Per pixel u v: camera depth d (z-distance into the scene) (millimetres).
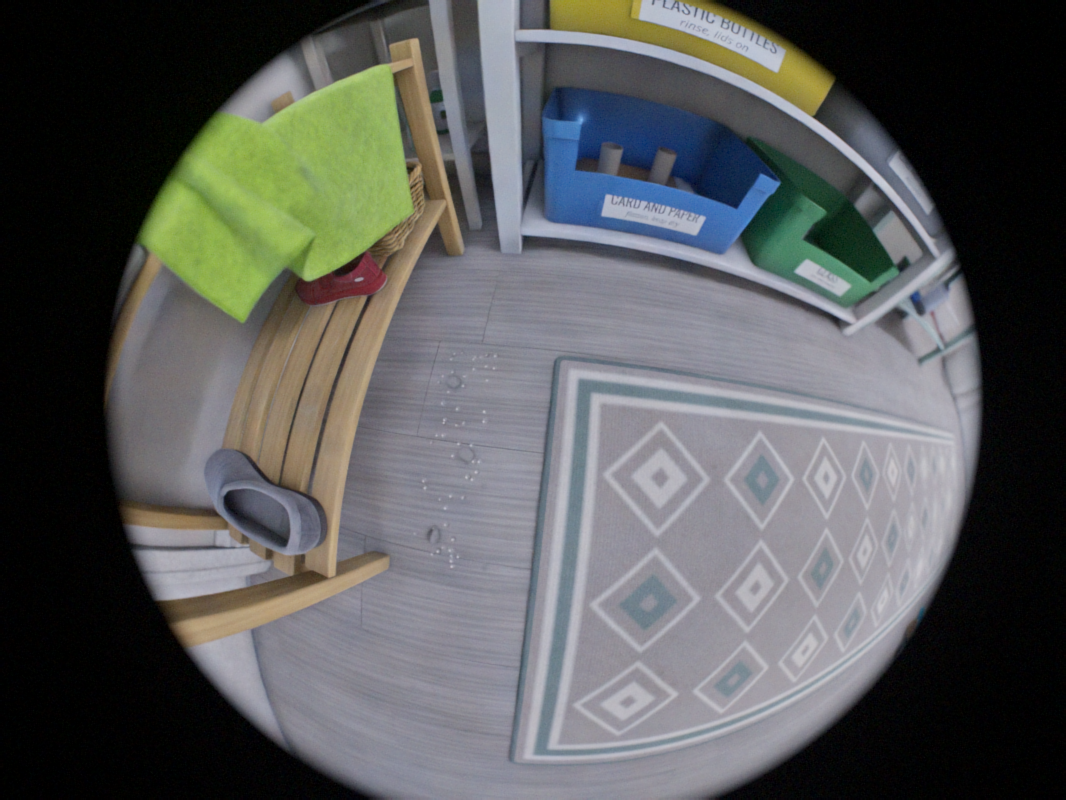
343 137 142
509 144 311
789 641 291
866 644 231
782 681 255
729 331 505
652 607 338
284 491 212
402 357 461
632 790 173
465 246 552
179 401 178
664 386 453
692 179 560
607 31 138
